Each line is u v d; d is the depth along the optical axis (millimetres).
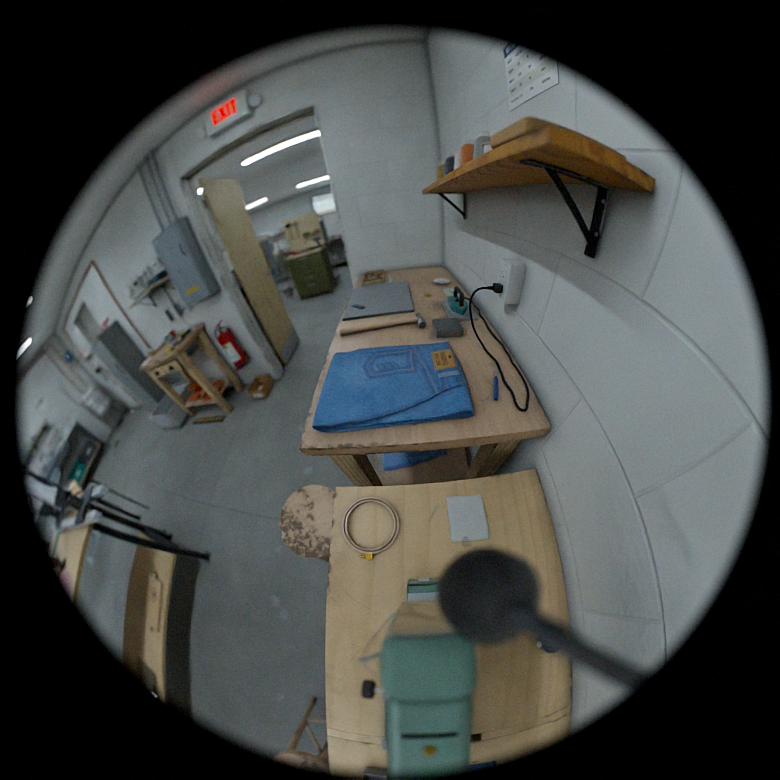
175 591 695
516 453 592
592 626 152
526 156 113
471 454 1139
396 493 489
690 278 64
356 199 903
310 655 584
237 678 386
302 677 481
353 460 558
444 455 1139
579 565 250
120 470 1448
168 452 1589
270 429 1641
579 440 311
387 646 97
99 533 784
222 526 1091
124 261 723
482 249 622
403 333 691
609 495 220
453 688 64
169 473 1405
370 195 889
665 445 128
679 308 91
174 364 1262
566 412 351
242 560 943
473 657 82
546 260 322
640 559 125
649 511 136
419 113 482
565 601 246
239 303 1415
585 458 291
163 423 1734
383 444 427
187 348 1364
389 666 83
